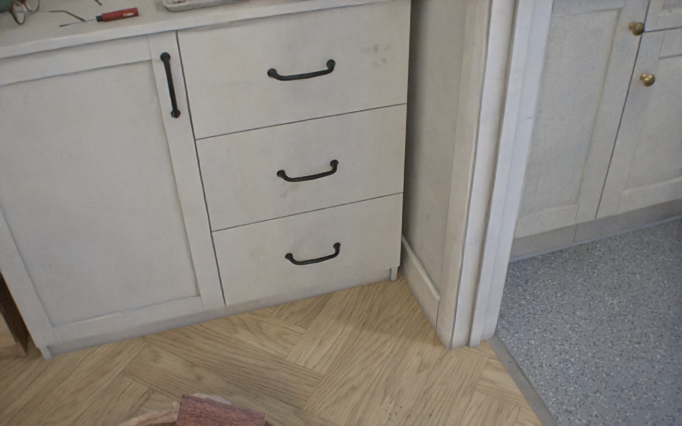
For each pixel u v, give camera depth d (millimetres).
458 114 1299
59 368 1614
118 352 1659
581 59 1474
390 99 1477
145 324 1684
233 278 1644
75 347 1655
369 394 1547
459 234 1431
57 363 1628
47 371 1606
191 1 1276
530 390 1539
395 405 1519
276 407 1520
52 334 1566
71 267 1479
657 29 1491
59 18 1236
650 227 2036
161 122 1341
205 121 1364
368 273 1831
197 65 1285
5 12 1282
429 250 1659
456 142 1337
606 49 1487
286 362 1630
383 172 1595
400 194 1654
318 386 1568
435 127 1458
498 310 1629
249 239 1586
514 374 1580
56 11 1178
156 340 1692
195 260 1572
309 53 1347
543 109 1534
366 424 1478
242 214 1536
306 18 1299
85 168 1345
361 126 1496
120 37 1190
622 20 1443
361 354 1648
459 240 1440
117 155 1352
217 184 1465
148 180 1411
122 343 1684
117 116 1301
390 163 1585
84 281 1513
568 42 1434
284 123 1433
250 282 1670
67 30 1180
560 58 1454
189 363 1629
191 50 1262
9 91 1198
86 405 1523
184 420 1099
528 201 1703
